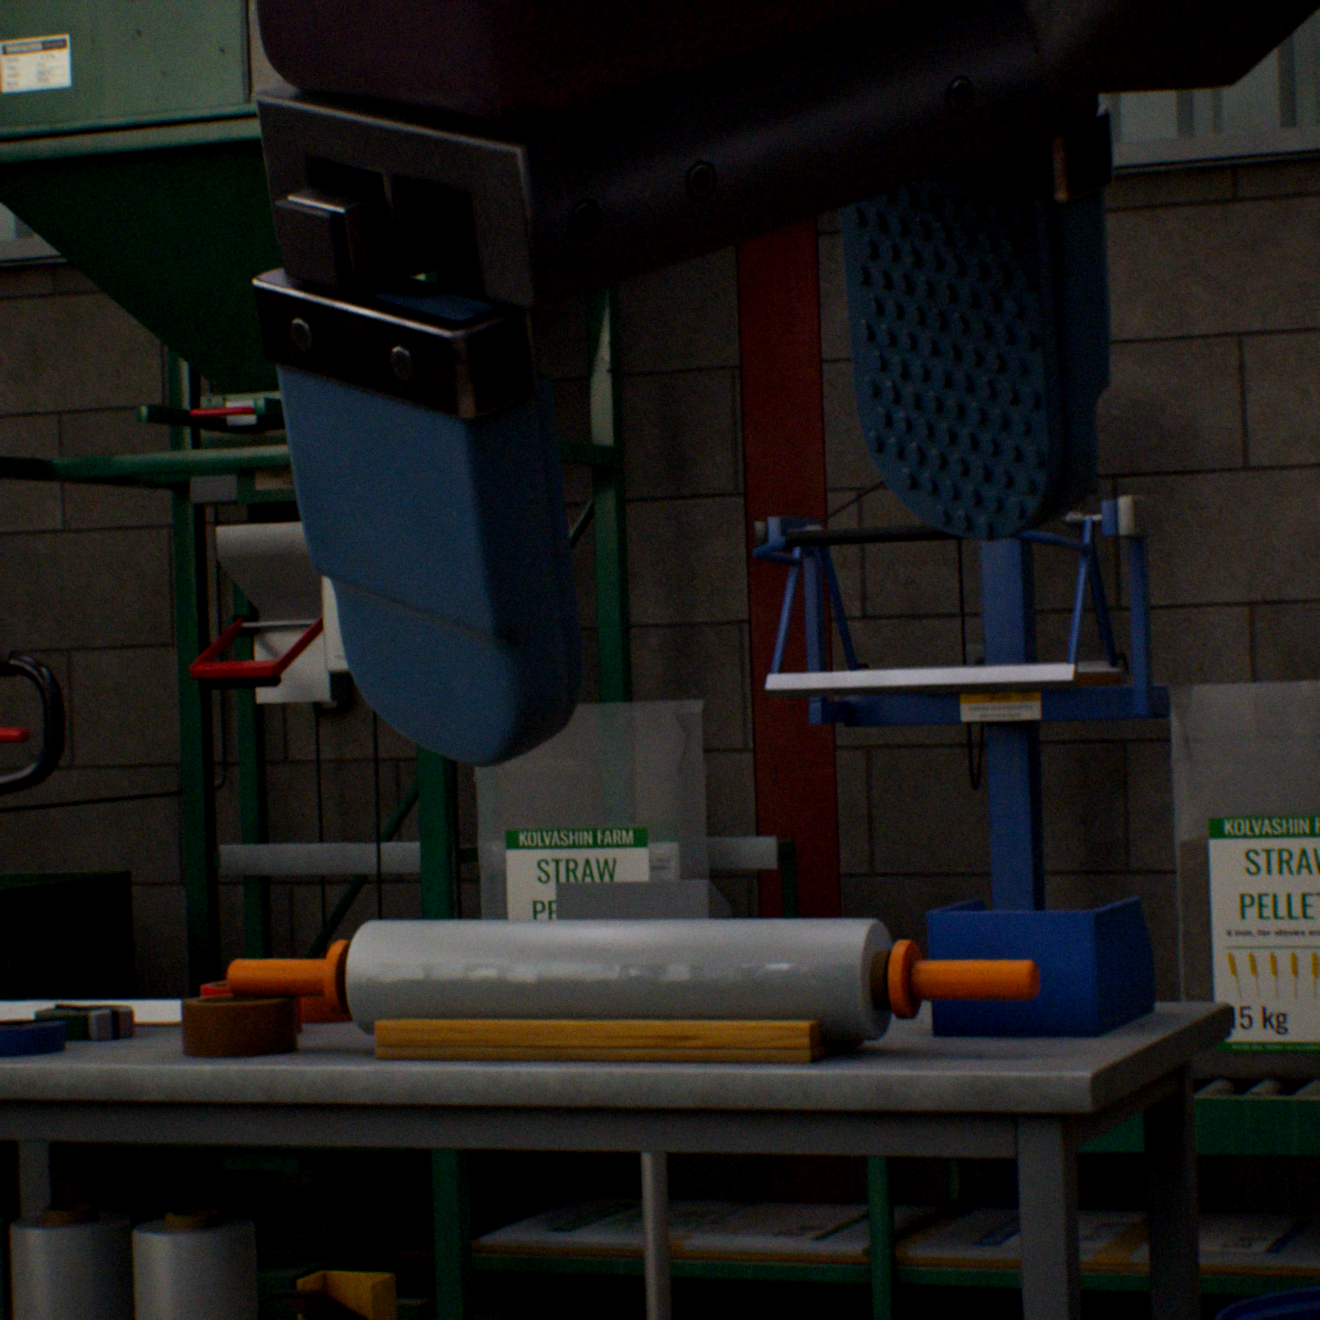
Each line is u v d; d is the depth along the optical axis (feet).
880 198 1.583
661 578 22.780
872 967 9.733
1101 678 20.299
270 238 20.448
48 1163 12.064
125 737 24.187
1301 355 21.299
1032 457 1.563
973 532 1.613
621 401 22.283
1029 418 1.559
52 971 22.077
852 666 20.800
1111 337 21.714
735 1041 9.694
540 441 1.356
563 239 1.313
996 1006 10.124
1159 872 21.636
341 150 1.378
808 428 22.416
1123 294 21.685
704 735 22.684
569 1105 9.713
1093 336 1.554
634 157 1.327
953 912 10.169
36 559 24.423
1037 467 1.566
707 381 22.656
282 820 23.766
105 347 24.216
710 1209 20.942
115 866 24.223
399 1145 9.986
